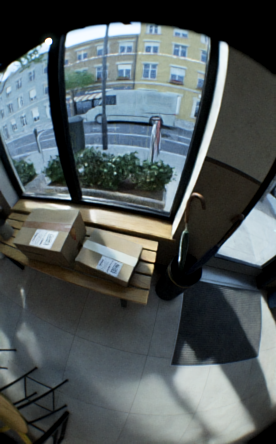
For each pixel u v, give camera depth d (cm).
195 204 61.7
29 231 65.0
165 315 105.8
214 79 16.8
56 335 90.5
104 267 67.3
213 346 88.7
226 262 117.0
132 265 68.6
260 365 66.4
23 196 104.6
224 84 13.4
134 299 69.5
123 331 97.9
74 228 71.3
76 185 87.5
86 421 46.0
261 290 115.5
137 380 75.6
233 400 49.7
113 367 81.2
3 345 72.6
